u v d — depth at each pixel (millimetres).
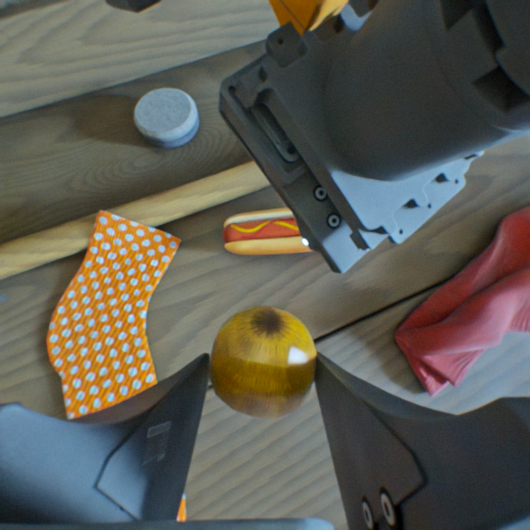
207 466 233
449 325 231
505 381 251
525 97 58
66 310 269
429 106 67
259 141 113
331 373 109
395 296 274
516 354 257
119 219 266
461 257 286
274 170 116
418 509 56
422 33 60
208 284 280
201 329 267
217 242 293
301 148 107
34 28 281
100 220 263
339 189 105
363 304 272
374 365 255
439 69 60
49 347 259
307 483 229
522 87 54
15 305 275
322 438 238
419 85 66
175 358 259
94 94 355
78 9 280
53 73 321
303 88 100
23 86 321
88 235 270
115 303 271
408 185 113
